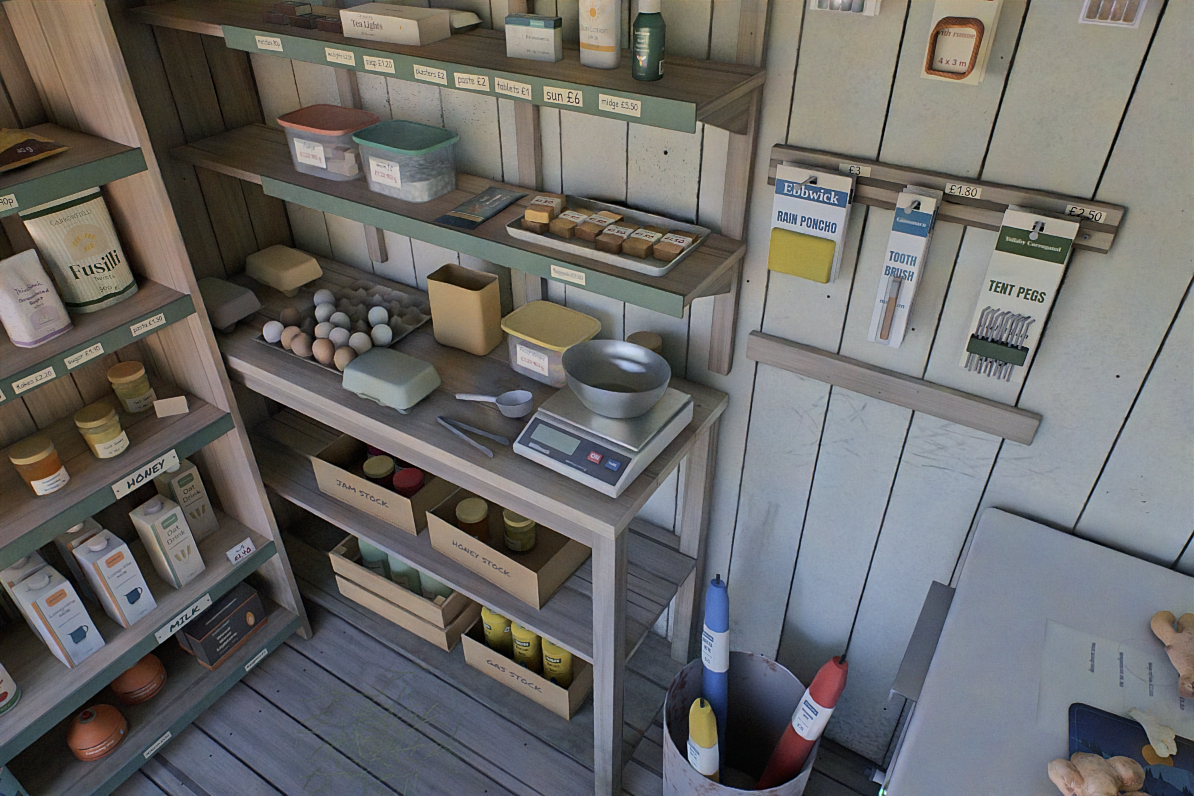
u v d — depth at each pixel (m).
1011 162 1.062
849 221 1.222
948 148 1.095
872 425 1.379
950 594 1.174
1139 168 0.988
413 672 2.033
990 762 0.947
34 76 1.423
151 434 1.621
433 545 1.737
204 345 1.586
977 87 1.040
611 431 1.313
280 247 1.872
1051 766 0.907
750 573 1.731
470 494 1.787
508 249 1.287
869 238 1.217
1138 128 0.969
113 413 1.530
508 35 1.189
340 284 1.870
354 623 2.053
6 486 1.495
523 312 1.563
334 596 2.106
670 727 1.621
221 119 1.765
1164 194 0.988
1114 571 1.188
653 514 1.805
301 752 1.859
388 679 2.017
